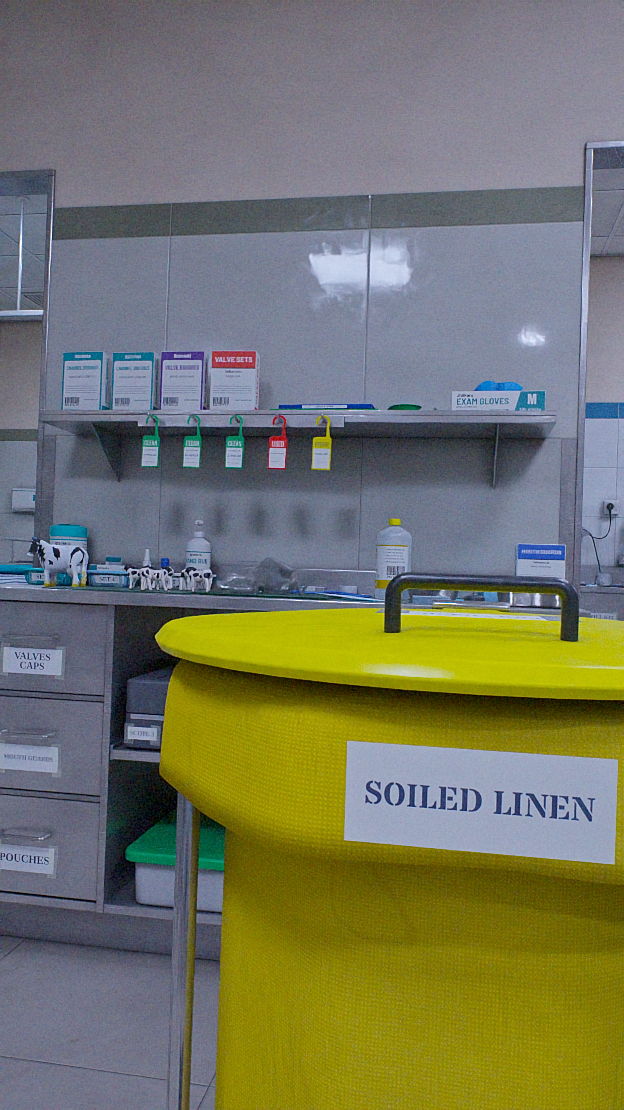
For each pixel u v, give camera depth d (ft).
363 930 1.563
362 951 1.562
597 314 16.946
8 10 8.668
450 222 7.829
